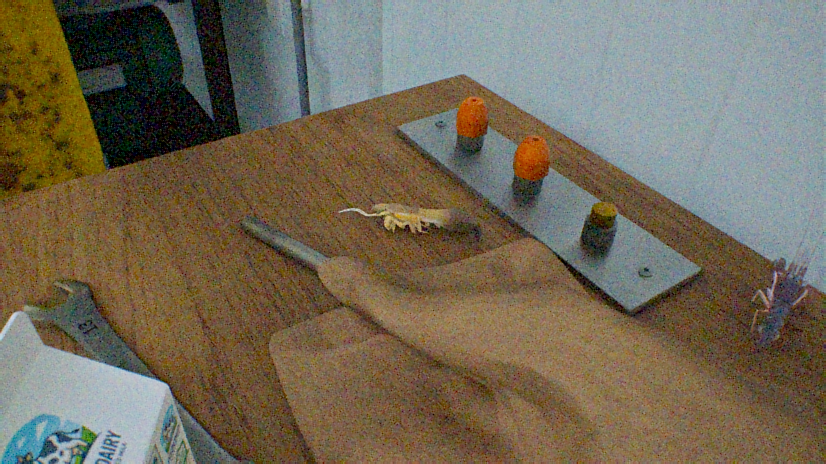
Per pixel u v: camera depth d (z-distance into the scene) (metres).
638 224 0.377
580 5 0.471
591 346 0.184
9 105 0.758
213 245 0.352
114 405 0.164
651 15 0.423
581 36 0.480
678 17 0.407
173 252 0.346
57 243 0.349
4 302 0.313
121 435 0.160
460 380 0.264
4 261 0.336
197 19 0.932
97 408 0.161
